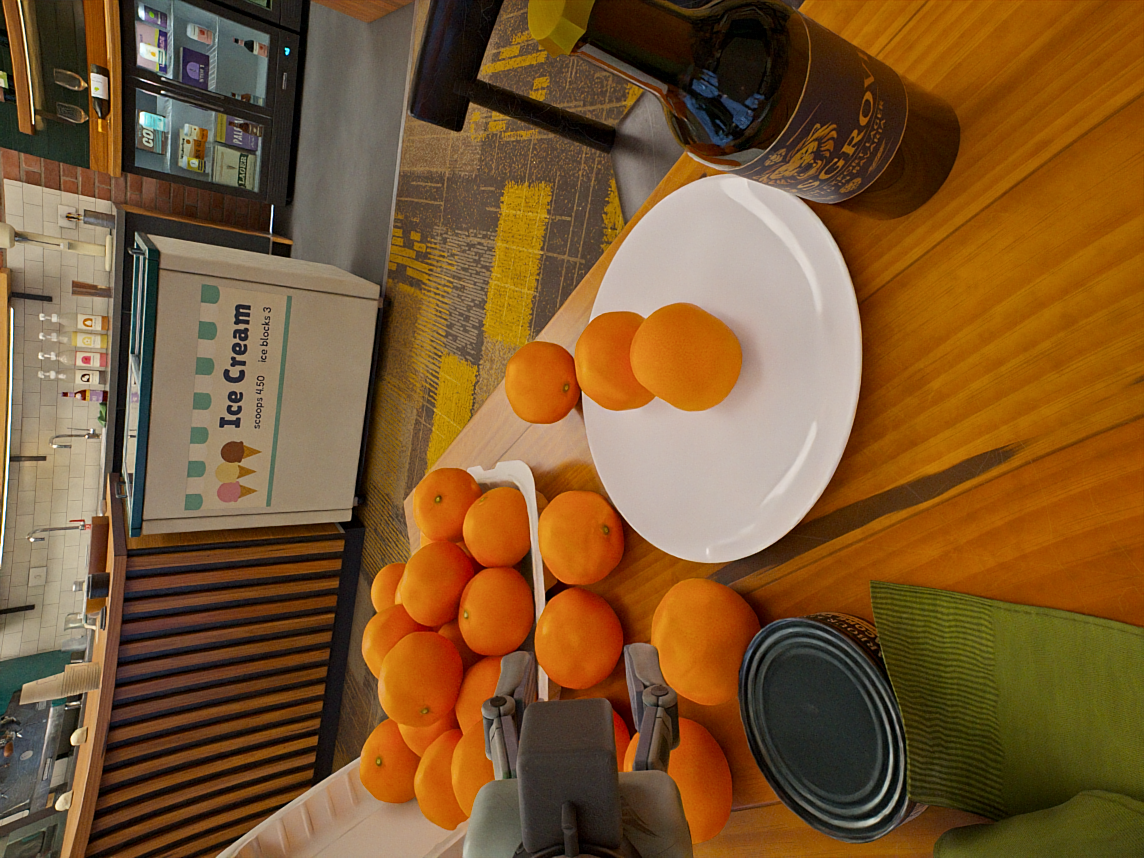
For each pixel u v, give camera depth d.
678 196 0.411
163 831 2.799
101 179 4.170
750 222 0.376
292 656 2.886
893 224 0.320
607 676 0.447
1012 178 0.282
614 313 0.407
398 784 0.529
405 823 0.519
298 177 4.156
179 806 2.806
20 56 3.668
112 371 3.836
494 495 0.512
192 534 2.651
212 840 2.905
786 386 0.354
